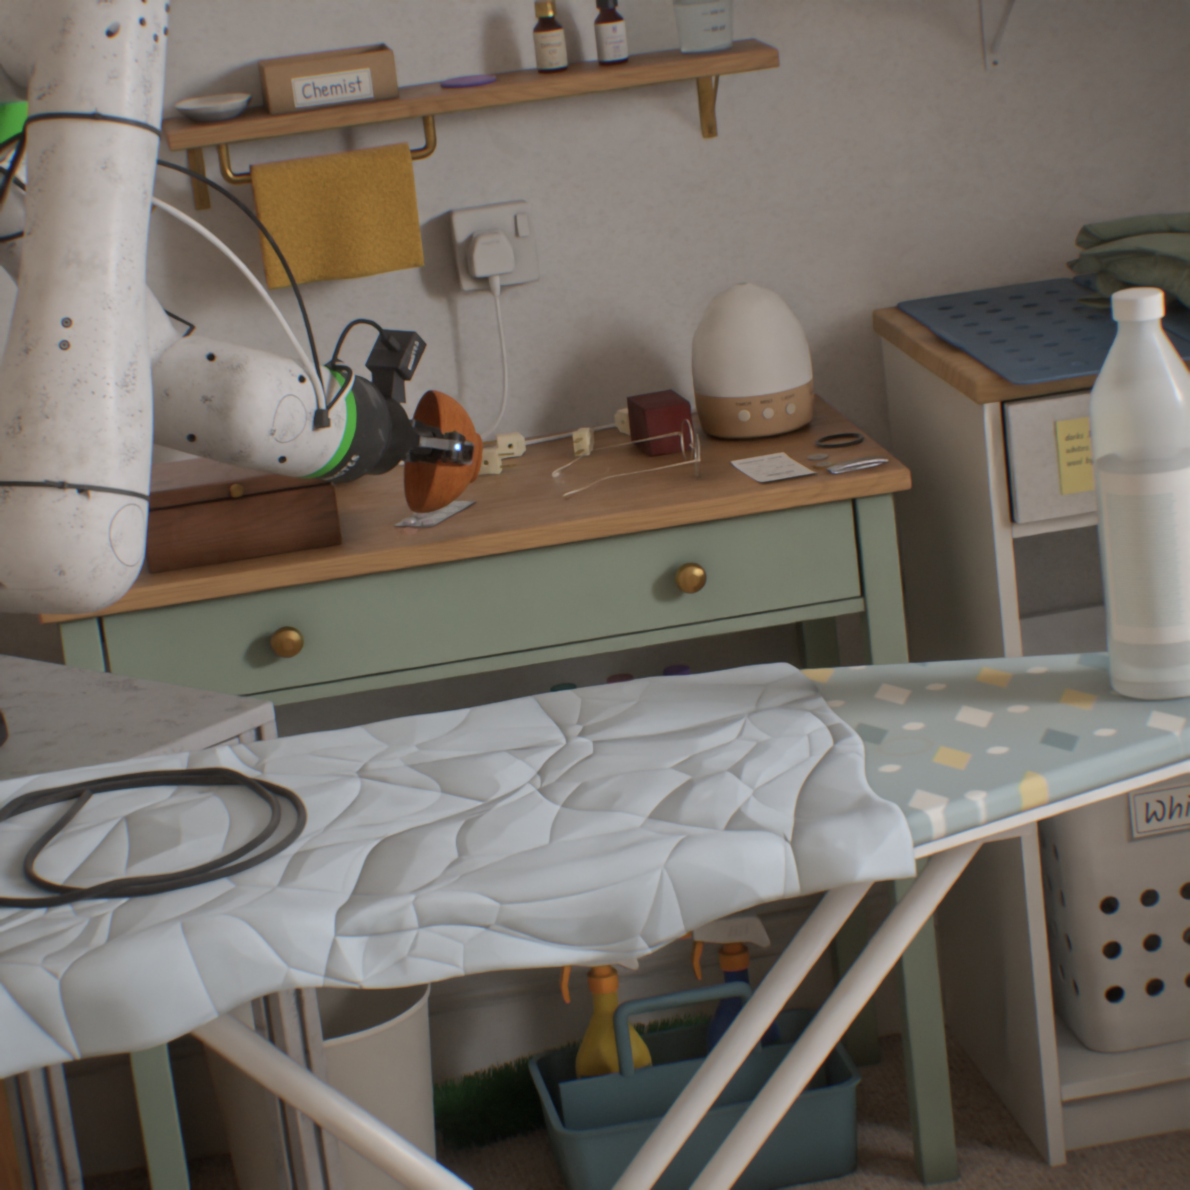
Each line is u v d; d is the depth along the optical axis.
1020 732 2.318
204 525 3.374
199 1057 3.896
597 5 3.638
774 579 3.455
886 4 3.750
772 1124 2.342
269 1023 2.904
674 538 3.427
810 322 3.824
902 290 3.833
